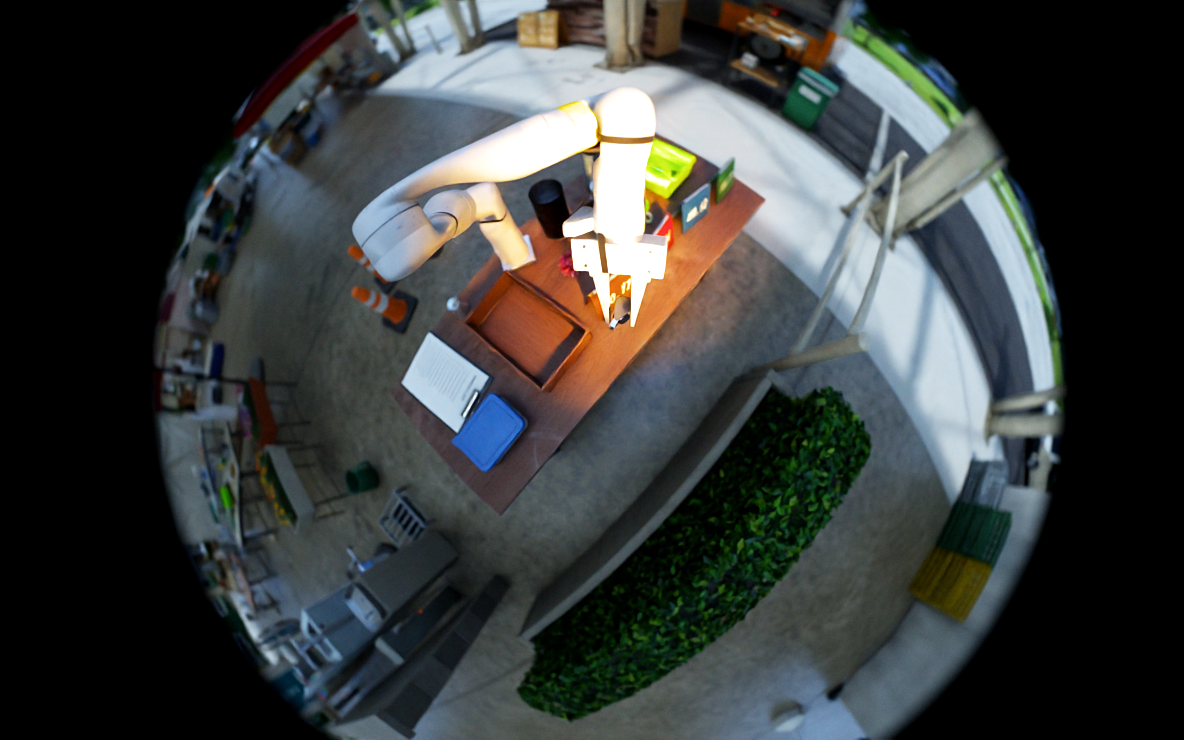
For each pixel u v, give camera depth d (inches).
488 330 33.90
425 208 14.48
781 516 26.59
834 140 66.85
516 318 33.89
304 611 24.60
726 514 29.82
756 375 47.63
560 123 8.99
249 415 37.35
